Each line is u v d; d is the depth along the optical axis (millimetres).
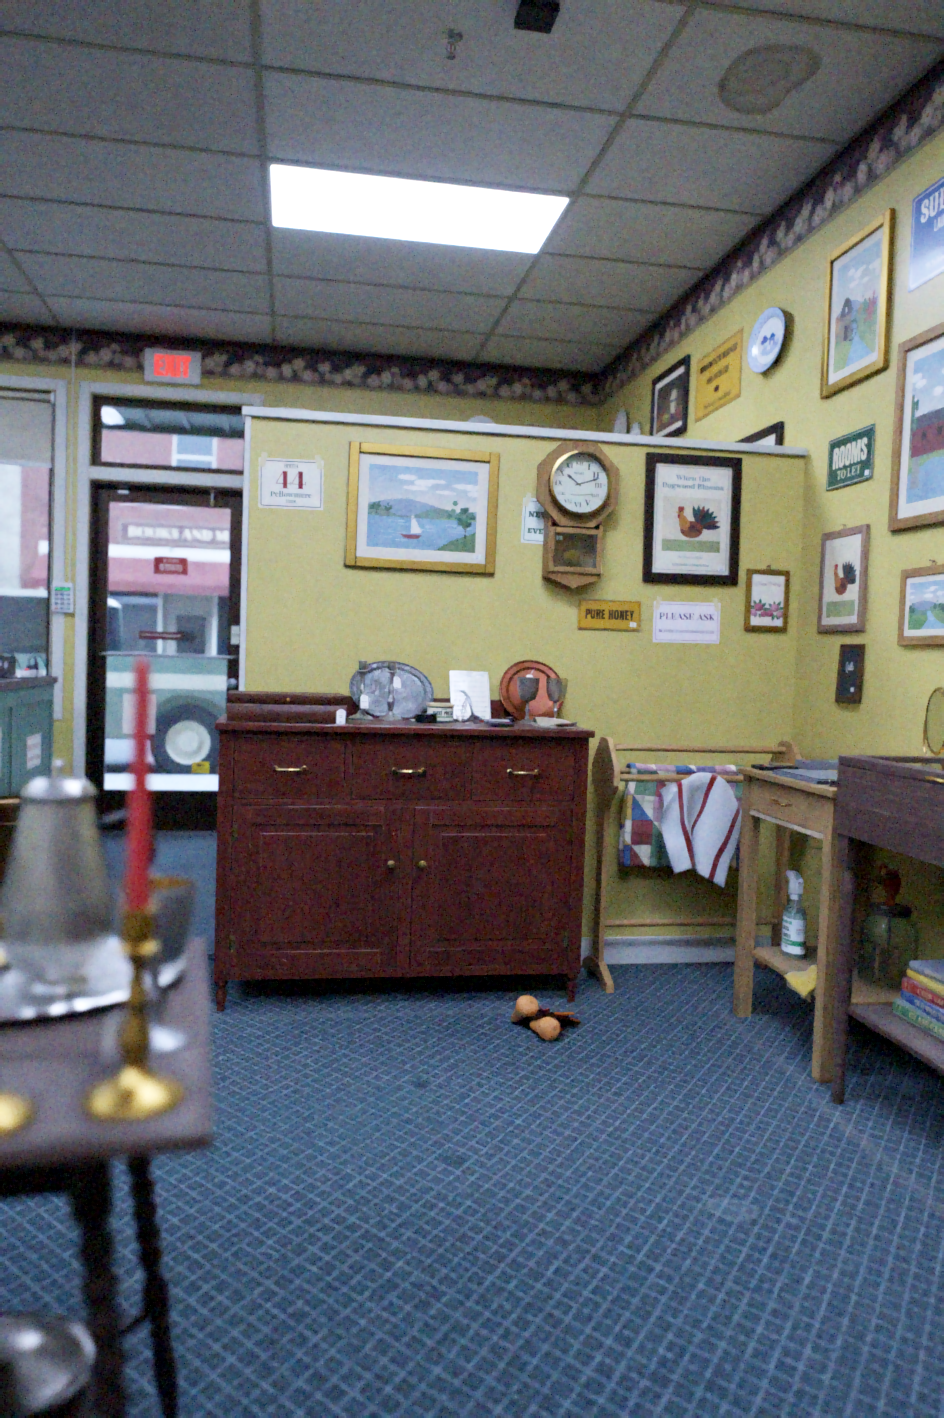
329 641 3628
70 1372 1165
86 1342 1225
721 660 3883
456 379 6438
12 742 4825
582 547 3757
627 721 3831
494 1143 2391
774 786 3115
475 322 5715
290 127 3666
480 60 3218
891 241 3344
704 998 3493
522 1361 1648
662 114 3497
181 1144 842
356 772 3233
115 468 6105
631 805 3720
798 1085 2785
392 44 3150
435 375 6414
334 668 3636
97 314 5795
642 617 3821
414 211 4292
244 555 3551
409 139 3723
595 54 3166
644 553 3788
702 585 3855
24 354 5999
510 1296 1816
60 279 5260
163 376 6096
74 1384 1147
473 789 3301
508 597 3730
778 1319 1777
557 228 4428
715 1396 1584
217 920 3183
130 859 885
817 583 3781
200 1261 1889
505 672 3720
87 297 5516
